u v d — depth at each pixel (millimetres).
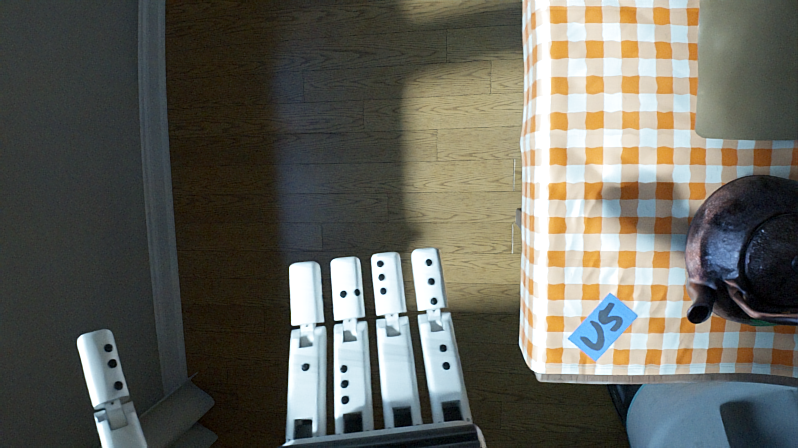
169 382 1299
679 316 405
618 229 405
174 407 1210
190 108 1258
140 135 1194
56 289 915
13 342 808
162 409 1177
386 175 1190
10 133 801
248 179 1256
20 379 822
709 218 348
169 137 1280
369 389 185
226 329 1327
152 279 1243
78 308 978
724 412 912
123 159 1131
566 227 411
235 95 1231
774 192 324
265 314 1300
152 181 1231
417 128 1161
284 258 1268
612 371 421
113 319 1094
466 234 1175
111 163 1088
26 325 835
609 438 1180
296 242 1256
